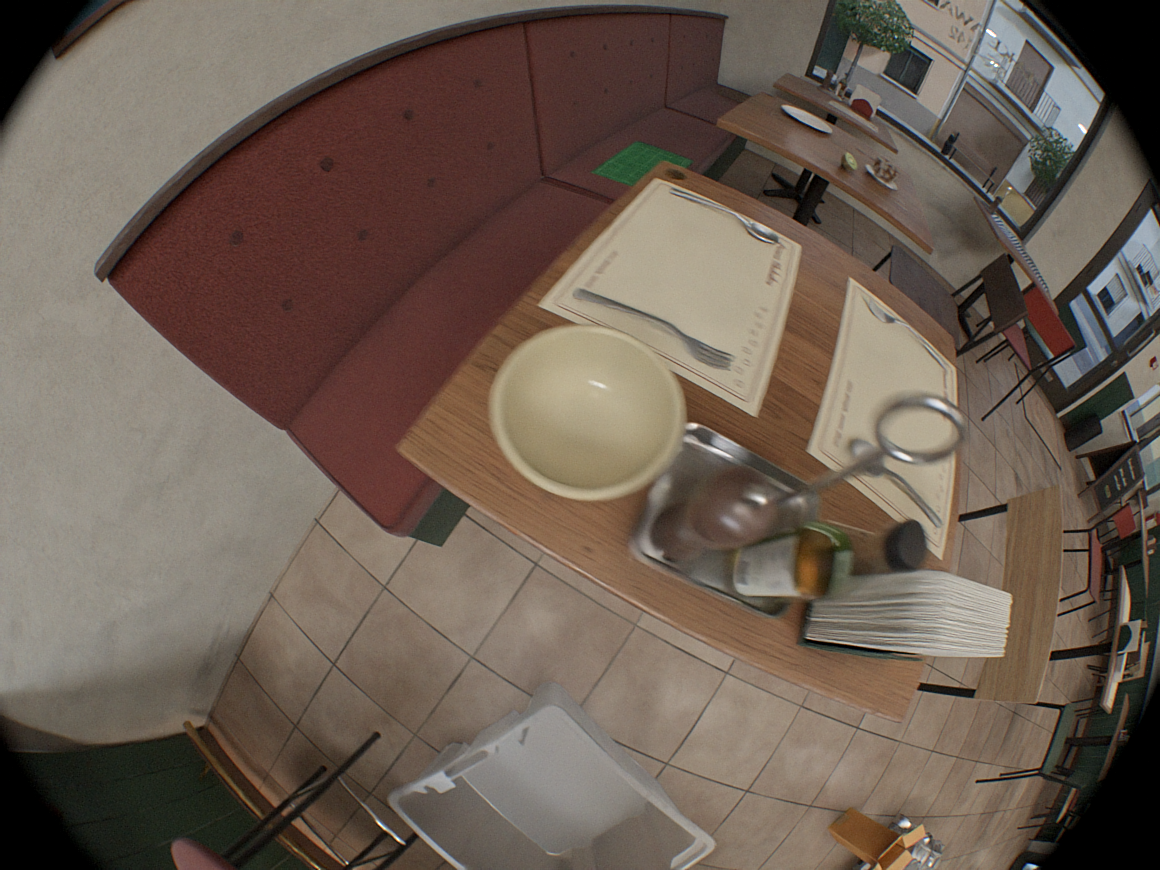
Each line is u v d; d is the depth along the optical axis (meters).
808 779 0.711
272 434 0.763
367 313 0.754
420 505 0.668
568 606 0.985
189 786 0.371
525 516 0.341
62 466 0.222
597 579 0.320
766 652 0.288
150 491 0.453
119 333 0.296
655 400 0.337
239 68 0.227
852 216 1.823
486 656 0.925
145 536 0.453
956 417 0.096
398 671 0.892
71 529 0.246
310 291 0.593
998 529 0.999
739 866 0.578
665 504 0.342
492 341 0.414
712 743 0.810
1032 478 1.091
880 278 0.496
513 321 0.425
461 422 0.376
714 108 1.412
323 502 1.073
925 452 0.125
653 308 0.434
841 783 0.678
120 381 0.327
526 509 0.343
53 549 0.193
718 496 0.198
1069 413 1.140
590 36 0.723
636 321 0.426
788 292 0.458
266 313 0.527
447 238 0.843
